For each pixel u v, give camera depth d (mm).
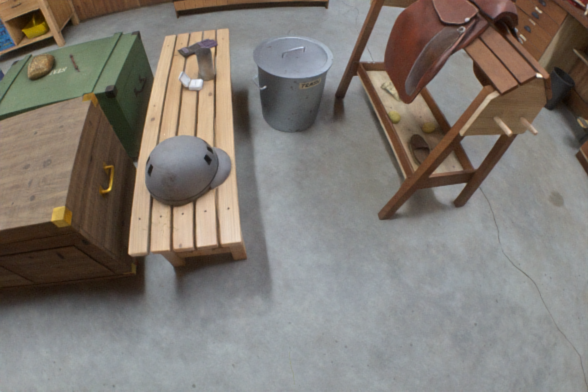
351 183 1572
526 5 1962
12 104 1080
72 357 1007
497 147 1086
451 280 1318
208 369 1066
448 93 2067
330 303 1243
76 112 882
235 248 1193
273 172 1577
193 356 1087
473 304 1256
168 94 1215
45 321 1066
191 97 1209
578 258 1398
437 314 1230
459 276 1329
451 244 1418
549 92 749
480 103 822
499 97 766
